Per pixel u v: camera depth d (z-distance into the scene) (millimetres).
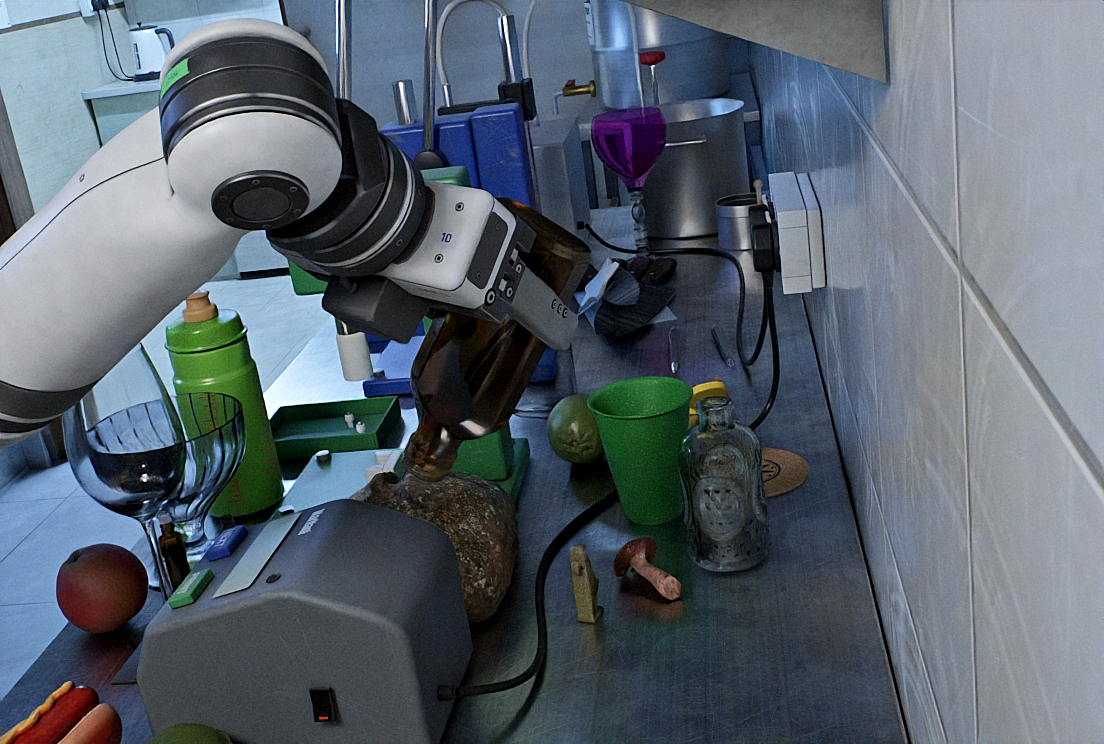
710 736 785
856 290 842
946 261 466
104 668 959
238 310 5303
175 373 1143
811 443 1164
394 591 791
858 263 810
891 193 609
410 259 572
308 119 493
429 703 794
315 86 501
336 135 512
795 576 949
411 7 3327
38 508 3614
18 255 559
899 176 574
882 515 808
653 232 1915
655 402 1079
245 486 1164
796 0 564
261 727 802
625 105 2849
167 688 801
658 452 1022
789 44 571
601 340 1512
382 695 781
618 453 1031
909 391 611
